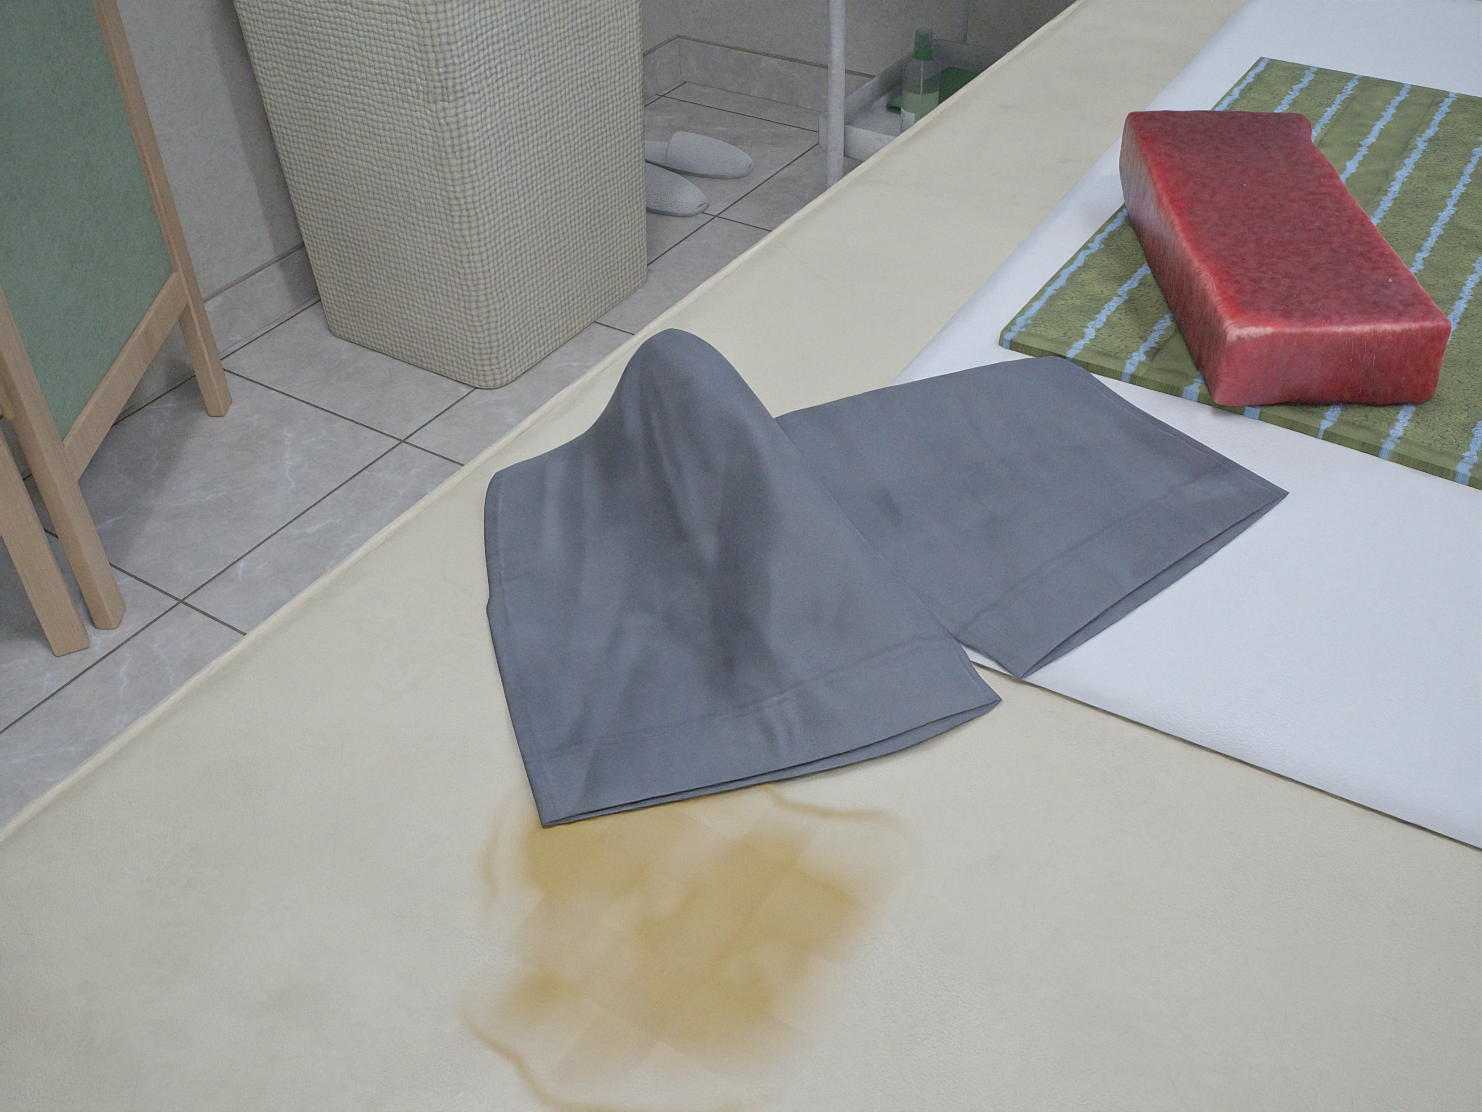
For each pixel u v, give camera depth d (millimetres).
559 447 461
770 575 401
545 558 435
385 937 336
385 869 352
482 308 1699
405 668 406
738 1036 311
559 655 405
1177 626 407
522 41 1576
